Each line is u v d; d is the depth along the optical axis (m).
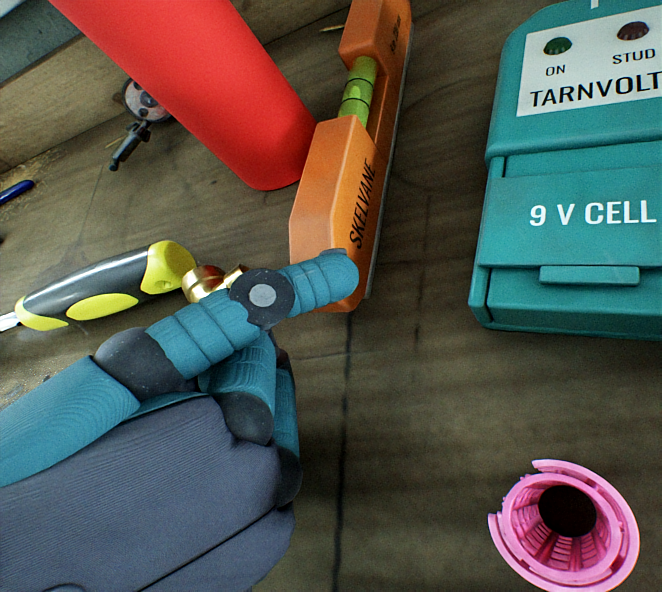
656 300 0.111
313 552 0.142
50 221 0.353
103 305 0.228
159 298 0.241
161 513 0.083
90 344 0.249
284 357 0.148
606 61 0.150
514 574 0.117
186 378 0.107
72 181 0.373
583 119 0.143
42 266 0.321
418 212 0.192
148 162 0.327
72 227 0.330
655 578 0.104
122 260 0.217
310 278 0.117
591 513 0.116
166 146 0.327
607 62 0.149
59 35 0.346
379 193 0.196
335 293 0.120
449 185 0.192
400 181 0.205
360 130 0.181
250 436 0.095
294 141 0.219
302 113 0.219
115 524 0.080
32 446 0.084
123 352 0.098
